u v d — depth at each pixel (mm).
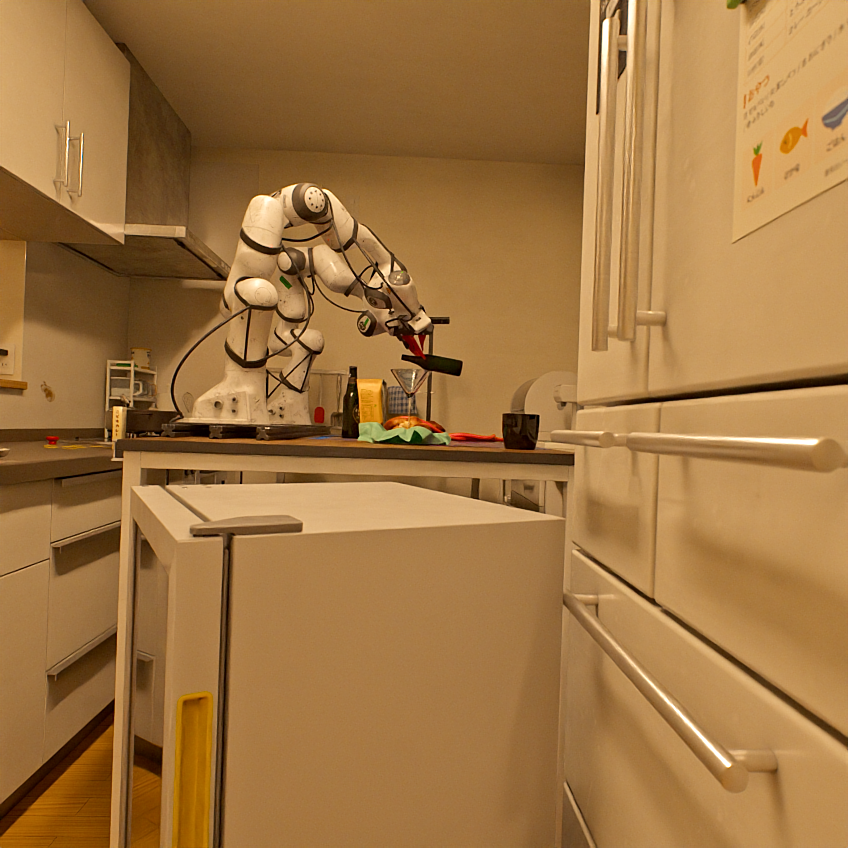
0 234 2340
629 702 668
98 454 1719
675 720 456
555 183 3392
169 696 562
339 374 3317
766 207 440
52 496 1539
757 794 426
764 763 405
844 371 360
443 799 695
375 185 3359
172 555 571
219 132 3158
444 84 2643
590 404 873
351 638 637
